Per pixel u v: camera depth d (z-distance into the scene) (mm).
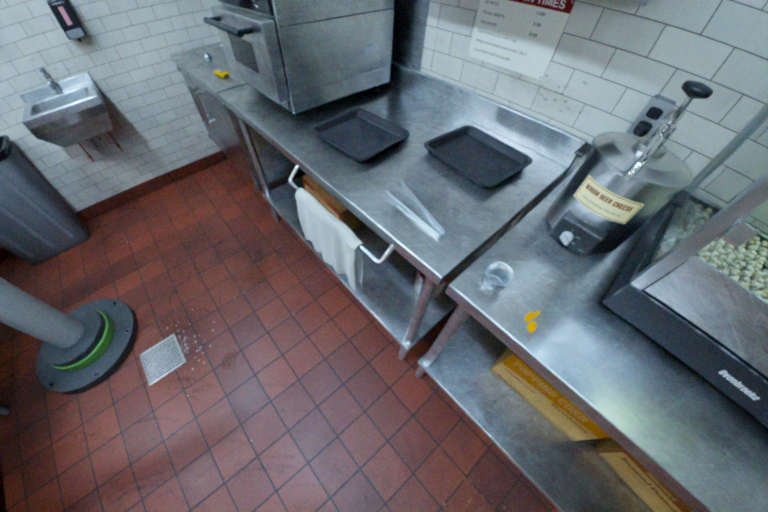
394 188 812
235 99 1209
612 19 626
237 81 1347
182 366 1341
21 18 1174
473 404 1026
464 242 684
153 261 1748
